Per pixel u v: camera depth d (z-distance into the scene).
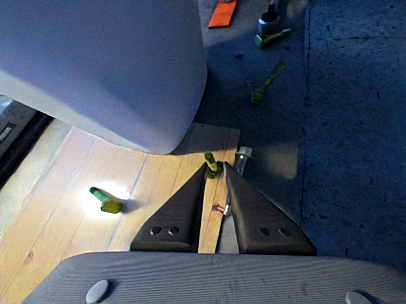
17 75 0.075
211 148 0.218
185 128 0.221
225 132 0.223
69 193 0.239
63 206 0.231
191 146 0.226
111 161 0.246
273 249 0.058
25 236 0.225
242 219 0.073
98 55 0.087
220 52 0.302
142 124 0.144
